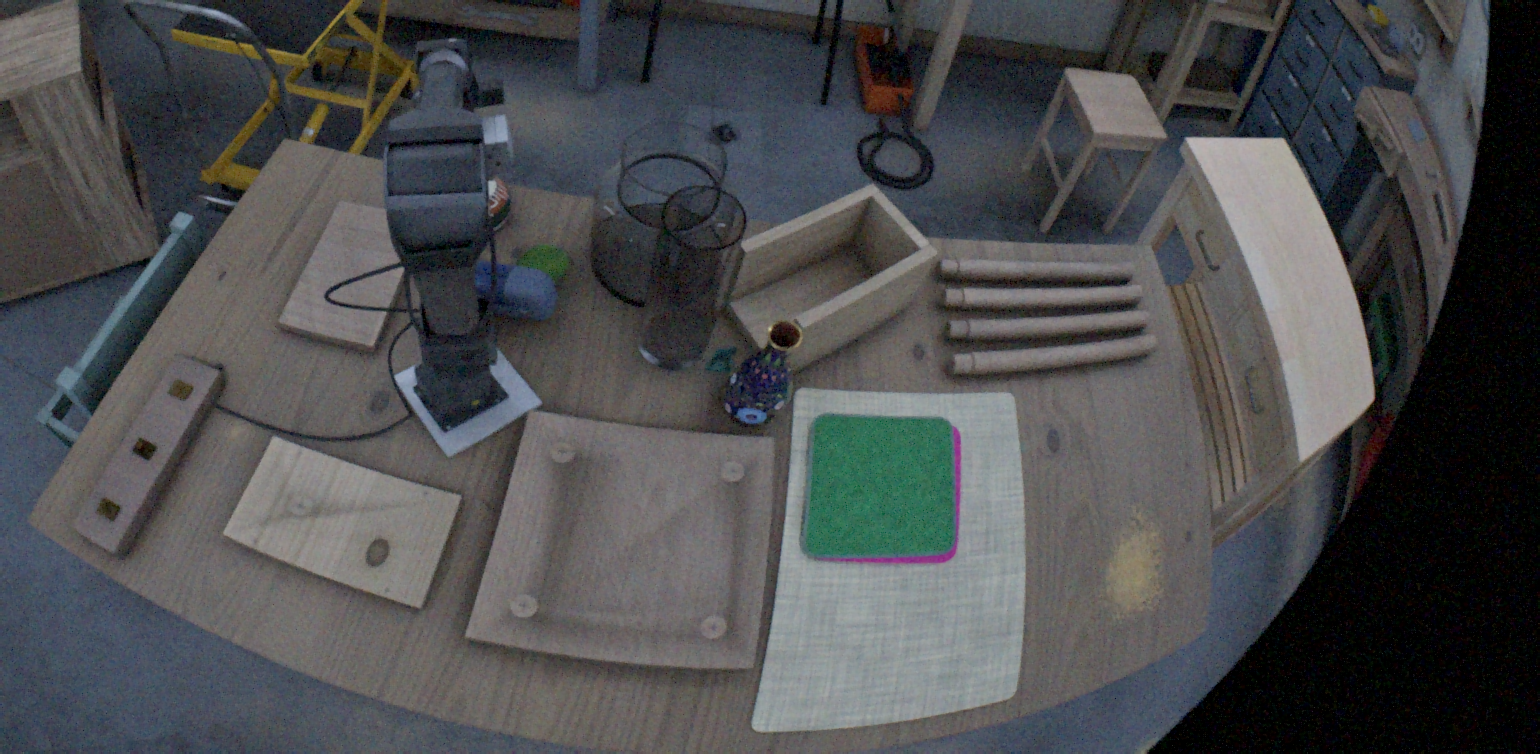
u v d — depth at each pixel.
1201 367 0.884
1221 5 1.979
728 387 0.770
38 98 1.581
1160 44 2.418
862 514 0.627
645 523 0.651
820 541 0.609
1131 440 0.588
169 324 0.910
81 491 0.664
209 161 2.400
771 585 0.580
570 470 0.717
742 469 0.696
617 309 0.942
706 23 3.045
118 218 1.846
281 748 0.833
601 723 0.460
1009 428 0.677
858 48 2.728
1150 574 0.390
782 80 2.693
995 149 2.260
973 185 2.128
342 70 2.538
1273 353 0.538
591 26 2.526
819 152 2.347
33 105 1.580
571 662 0.529
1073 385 0.701
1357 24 1.180
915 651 0.456
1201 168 0.920
